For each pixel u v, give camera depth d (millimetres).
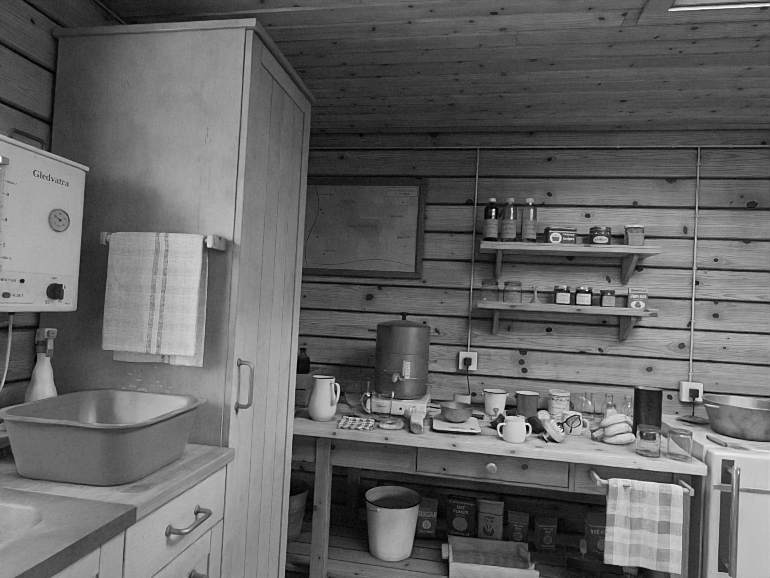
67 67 1290
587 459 1627
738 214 2168
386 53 1675
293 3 1420
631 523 1547
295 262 1578
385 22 1495
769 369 2128
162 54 1243
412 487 2375
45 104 1288
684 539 1605
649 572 2044
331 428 1786
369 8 1425
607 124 2194
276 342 1456
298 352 2496
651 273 2221
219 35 1218
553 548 2112
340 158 2489
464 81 1851
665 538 1534
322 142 2508
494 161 2357
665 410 2194
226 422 1186
